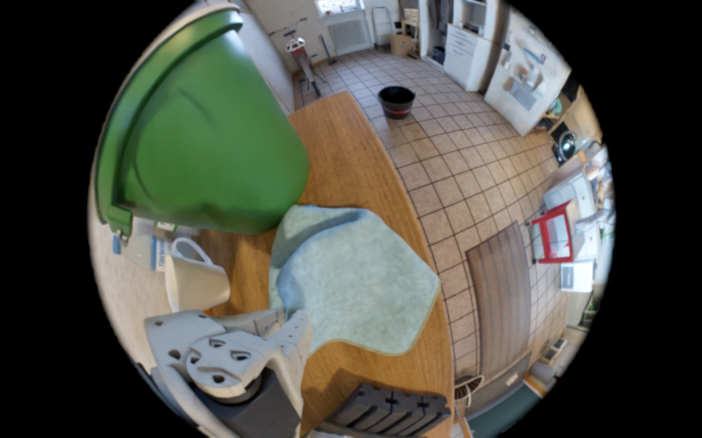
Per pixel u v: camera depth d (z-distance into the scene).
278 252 0.152
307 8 0.737
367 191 0.160
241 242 0.185
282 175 0.130
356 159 0.173
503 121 0.965
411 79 1.354
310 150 0.192
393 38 1.290
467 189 0.952
